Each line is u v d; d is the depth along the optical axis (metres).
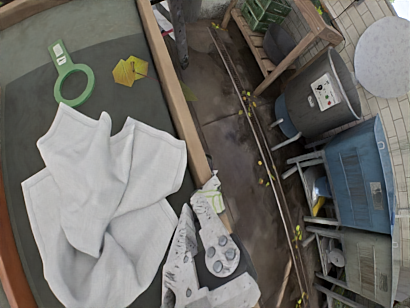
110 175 0.128
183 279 0.079
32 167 0.118
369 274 0.732
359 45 0.762
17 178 0.108
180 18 0.739
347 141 0.810
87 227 0.106
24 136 0.118
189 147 0.167
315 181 1.329
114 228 0.143
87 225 0.106
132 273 0.122
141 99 0.183
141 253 0.143
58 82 0.140
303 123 1.078
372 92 0.789
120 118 0.169
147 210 0.161
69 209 0.109
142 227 0.154
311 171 1.350
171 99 0.173
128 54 0.186
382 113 0.799
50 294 0.101
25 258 0.097
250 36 1.224
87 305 0.082
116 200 0.131
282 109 1.265
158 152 0.170
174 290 0.076
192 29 1.358
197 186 0.188
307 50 1.260
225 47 1.461
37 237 0.107
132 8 0.202
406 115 0.620
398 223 0.754
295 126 1.158
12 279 0.074
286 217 1.338
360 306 0.775
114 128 0.165
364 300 1.135
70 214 0.107
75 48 0.158
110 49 0.177
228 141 1.250
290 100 1.116
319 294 1.371
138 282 0.122
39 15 0.137
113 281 0.109
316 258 1.428
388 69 0.631
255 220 1.210
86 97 0.153
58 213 0.122
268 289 1.138
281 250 1.257
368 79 0.788
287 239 1.304
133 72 0.181
